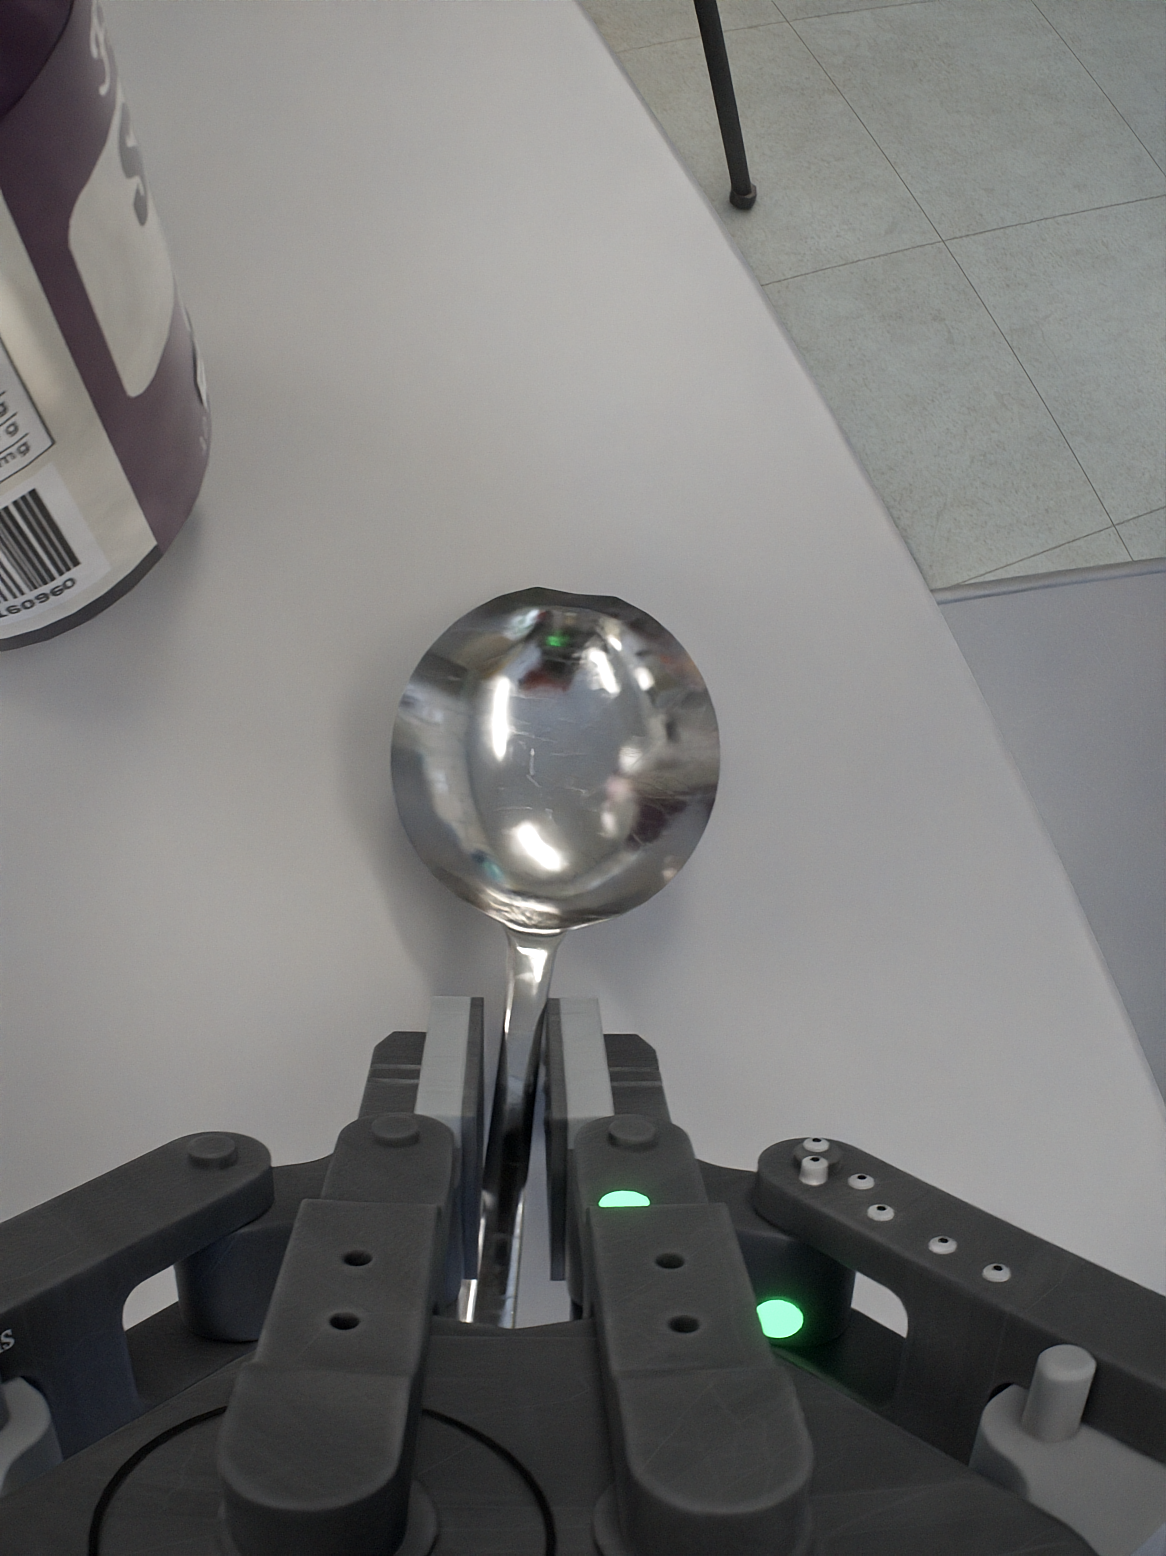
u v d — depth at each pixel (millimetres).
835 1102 189
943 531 1034
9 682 194
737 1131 187
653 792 191
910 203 1123
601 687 196
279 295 215
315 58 231
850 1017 193
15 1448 90
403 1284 100
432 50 233
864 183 1124
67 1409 104
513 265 221
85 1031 182
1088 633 497
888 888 198
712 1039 190
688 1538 73
